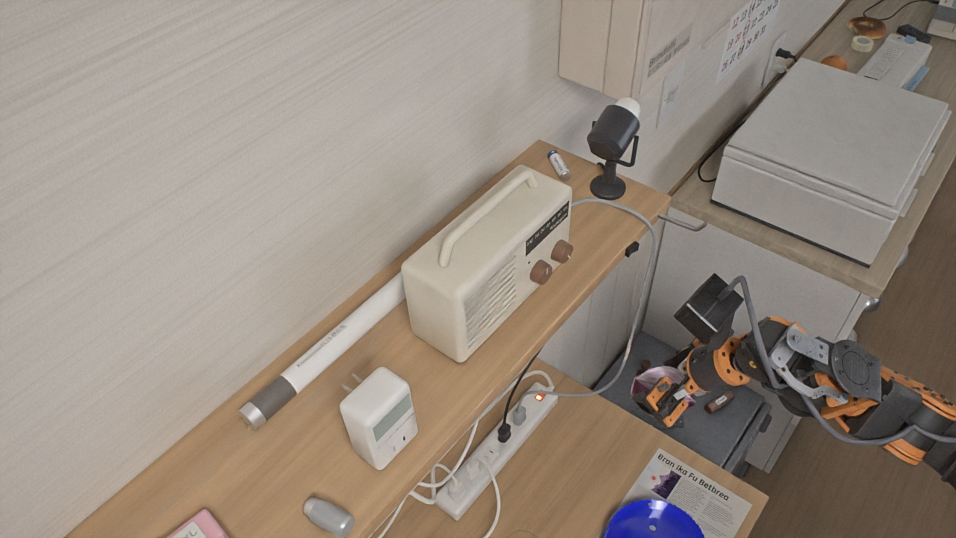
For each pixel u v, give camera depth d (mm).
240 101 536
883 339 2298
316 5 552
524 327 727
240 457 637
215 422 663
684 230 1569
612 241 807
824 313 1457
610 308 1568
